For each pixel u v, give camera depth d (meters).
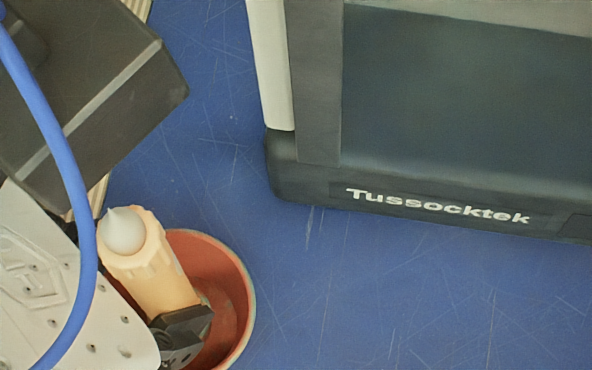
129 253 0.333
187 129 0.514
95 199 0.504
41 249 0.346
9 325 0.299
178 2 0.539
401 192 0.451
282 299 0.483
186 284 0.403
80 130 0.227
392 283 0.483
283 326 0.478
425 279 0.483
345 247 0.490
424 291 0.481
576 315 0.473
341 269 0.486
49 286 0.332
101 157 0.243
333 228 0.493
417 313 0.477
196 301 0.433
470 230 0.490
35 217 0.362
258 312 0.481
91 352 0.318
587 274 0.479
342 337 0.475
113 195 0.504
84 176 0.244
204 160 0.508
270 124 0.430
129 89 0.230
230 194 0.501
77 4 0.232
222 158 0.508
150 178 0.506
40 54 0.225
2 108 0.227
